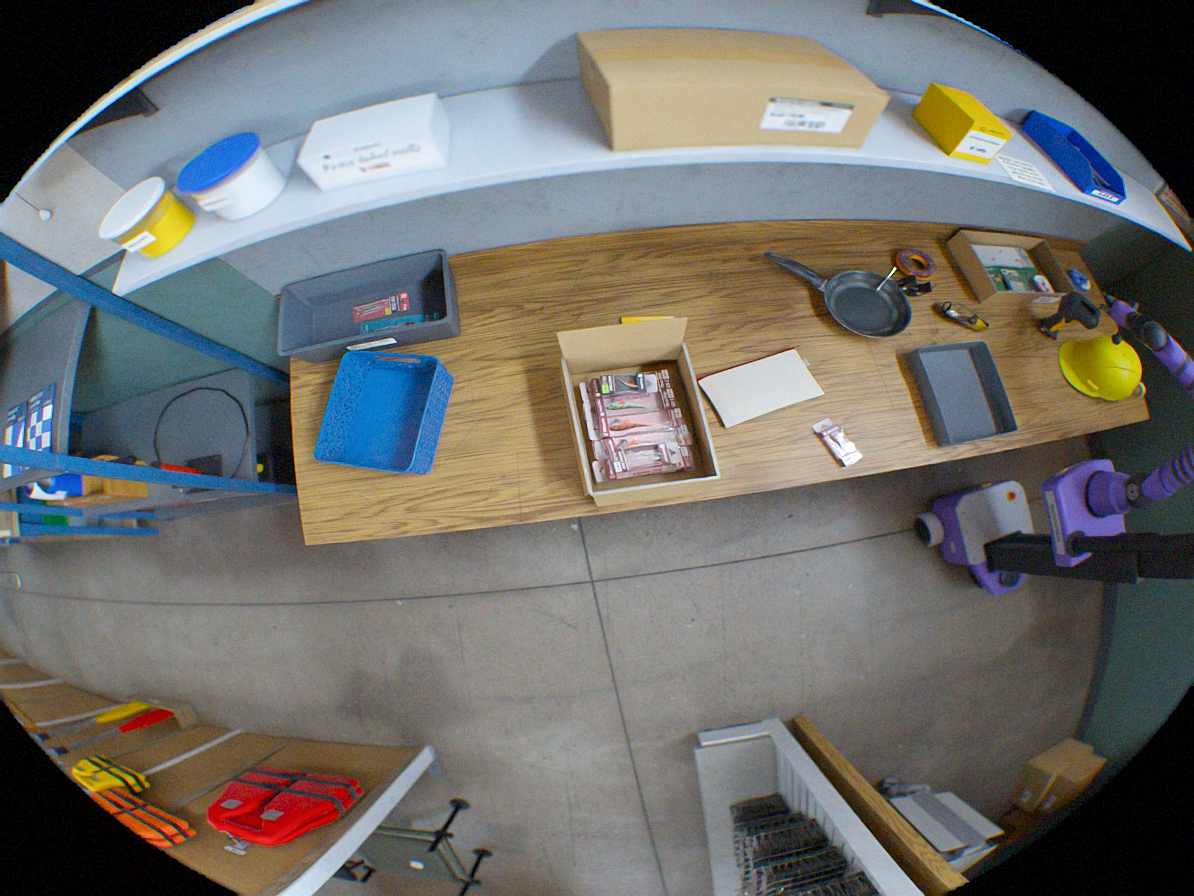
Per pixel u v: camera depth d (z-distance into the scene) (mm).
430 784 1662
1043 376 991
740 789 1476
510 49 441
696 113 423
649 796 1621
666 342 902
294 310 1014
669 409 972
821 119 426
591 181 810
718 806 1465
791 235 1063
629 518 1824
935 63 397
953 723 1593
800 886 691
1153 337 569
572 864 1551
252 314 1107
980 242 1032
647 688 1713
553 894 1500
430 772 1668
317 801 999
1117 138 326
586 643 1754
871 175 800
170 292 882
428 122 426
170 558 1876
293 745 1617
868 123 425
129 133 344
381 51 393
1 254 370
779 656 1709
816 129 448
